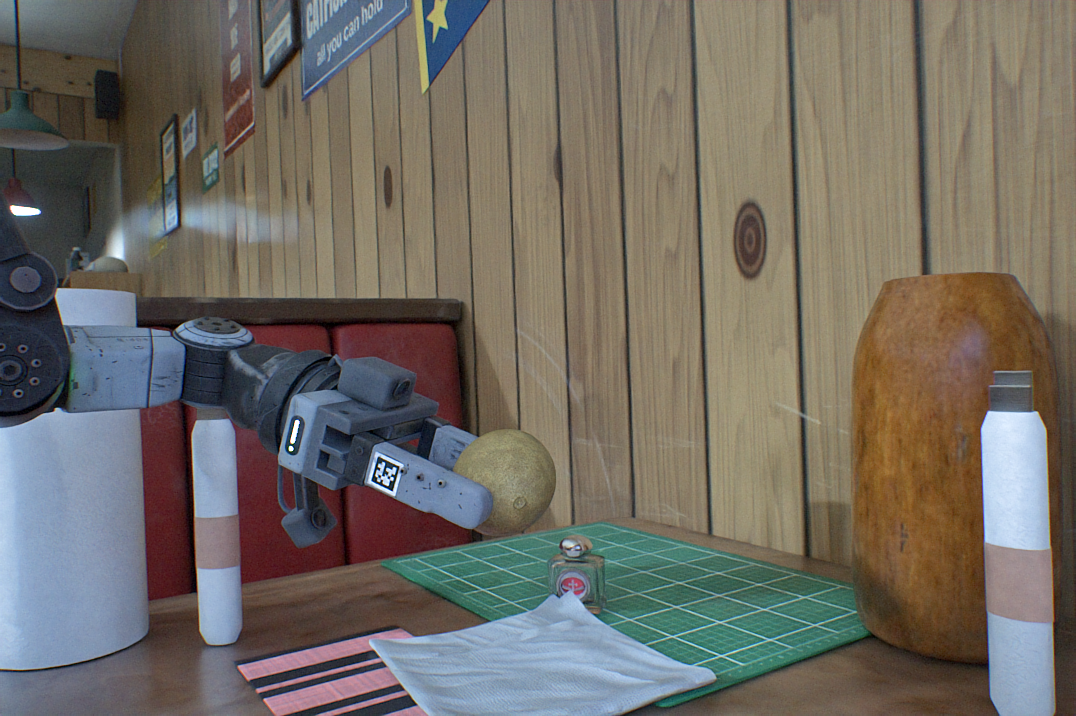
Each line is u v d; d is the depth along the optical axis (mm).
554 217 1212
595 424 1146
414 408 412
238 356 419
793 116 844
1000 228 673
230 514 637
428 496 355
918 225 733
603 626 629
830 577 762
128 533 647
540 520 1274
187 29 3421
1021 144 657
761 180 882
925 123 724
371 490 1320
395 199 1694
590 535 957
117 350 394
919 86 728
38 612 601
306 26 2127
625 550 879
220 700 535
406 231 1654
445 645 609
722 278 934
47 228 7762
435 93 1524
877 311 592
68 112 5259
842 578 758
